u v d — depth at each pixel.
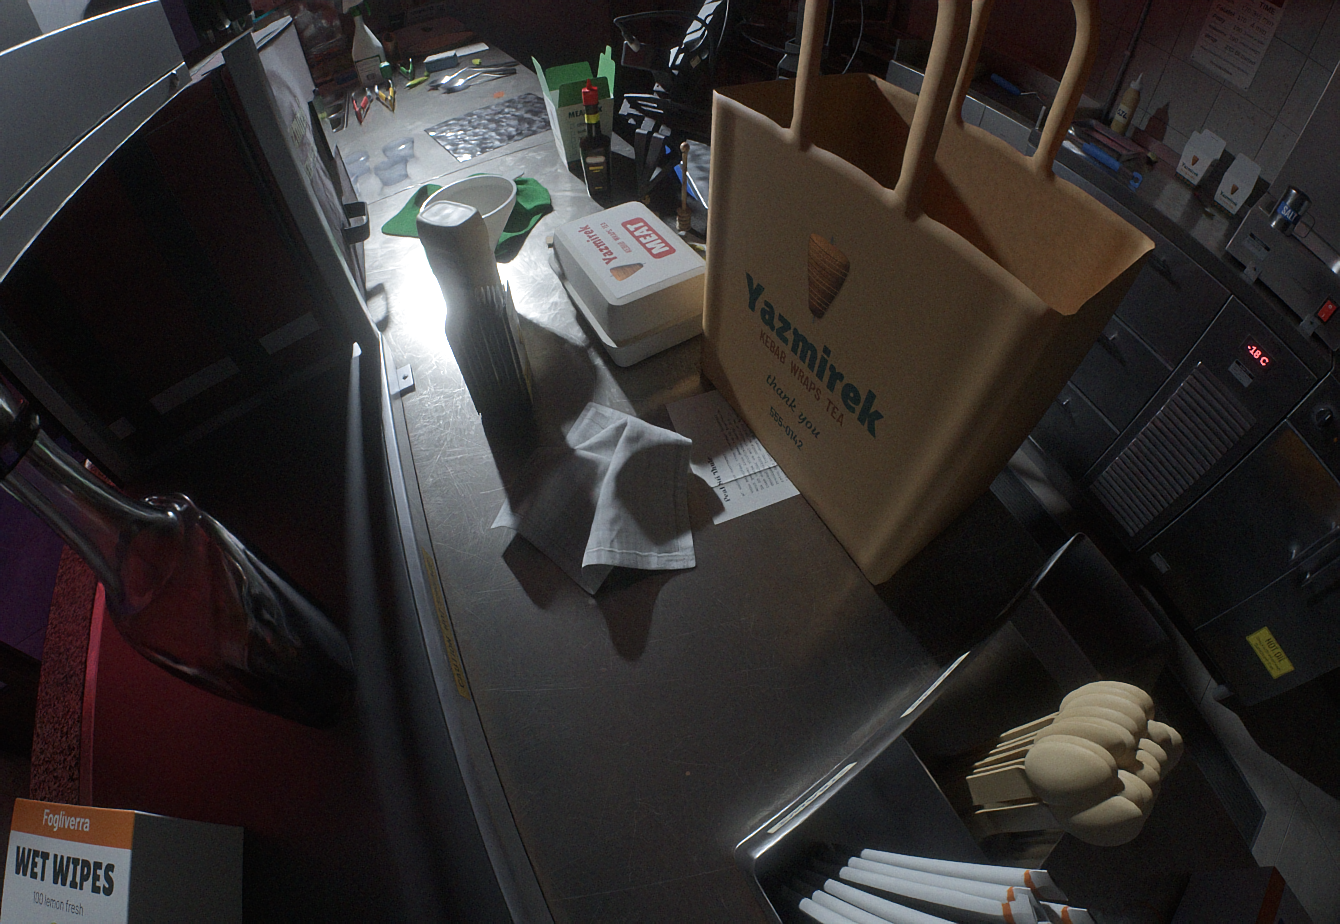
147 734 0.227
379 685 0.266
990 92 1.296
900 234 0.214
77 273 0.256
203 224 0.311
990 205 0.297
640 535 0.363
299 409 0.395
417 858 0.214
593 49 3.061
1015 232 0.289
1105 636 0.288
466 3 2.444
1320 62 0.556
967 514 0.386
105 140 0.069
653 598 0.350
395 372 0.468
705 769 0.286
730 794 0.277
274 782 0.226
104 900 0.113
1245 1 0.667
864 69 1.650
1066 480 1.416
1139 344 1.002
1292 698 0.949
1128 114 1.092
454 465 0.416
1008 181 0.277
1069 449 1.312
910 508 0.283
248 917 0.180
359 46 1.133
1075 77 0.206
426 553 0.340
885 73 1.598
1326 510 0.622
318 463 0.360
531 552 0.370
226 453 0.367
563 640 0.332
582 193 0.695
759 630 0.336
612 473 0.369
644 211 0.514
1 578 1.163
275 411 0.394
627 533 0.358
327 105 1.168
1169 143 1.085
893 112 0.332
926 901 0.126
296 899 0.192
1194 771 0.248
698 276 0.449
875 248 0.231
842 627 0.336
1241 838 0.209
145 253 0.290
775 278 0.316
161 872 0.141
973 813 0.224
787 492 0.400
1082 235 0.247
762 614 0.343
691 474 0.410
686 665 0.323
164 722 0.234
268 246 0.360
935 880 0.127
